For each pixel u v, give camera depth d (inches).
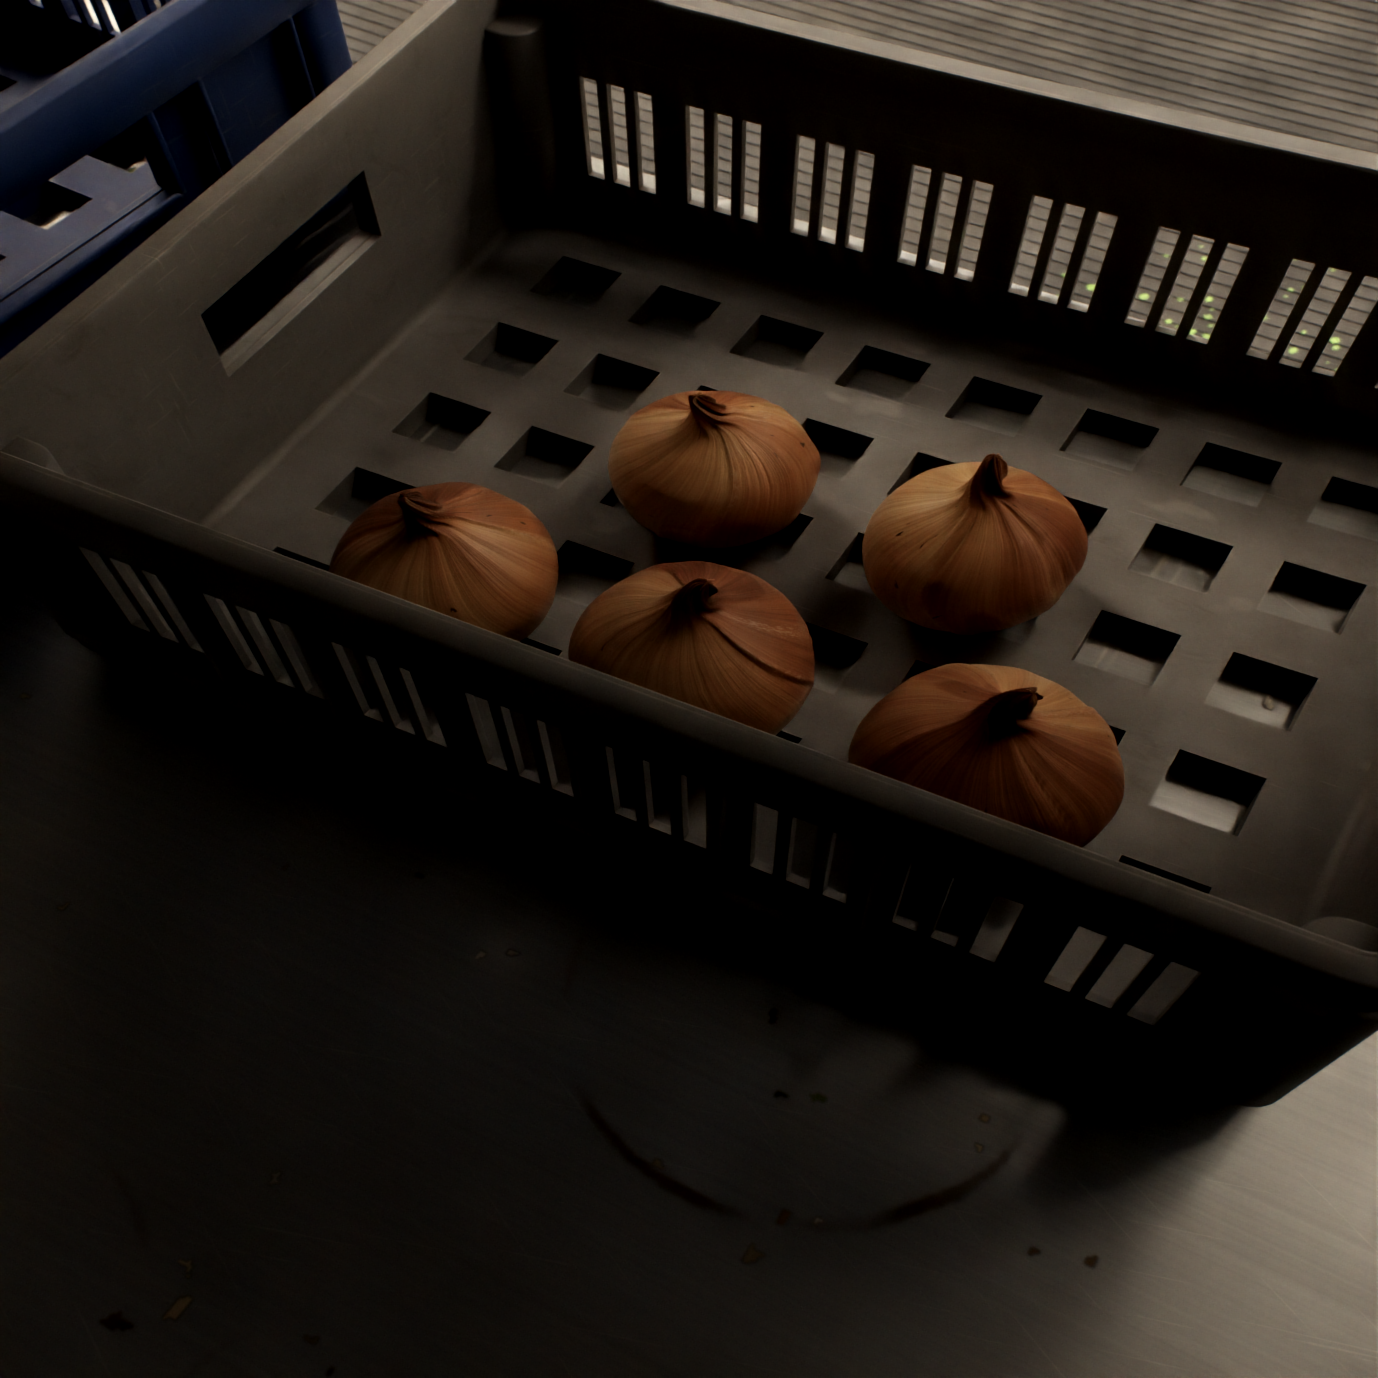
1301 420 22.58
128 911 19.19
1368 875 16.53
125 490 20.29
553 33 22.72
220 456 21.69
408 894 19.20
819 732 19.82
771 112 22.15
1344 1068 17.65
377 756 19.46
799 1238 16.75
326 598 15.84
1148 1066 16.94
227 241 19.72
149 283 18.87
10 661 21.40
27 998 18.58
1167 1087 17.57
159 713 20.84
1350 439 22.35
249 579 16.22
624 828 18.55
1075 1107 17.46
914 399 23.09
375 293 23.09
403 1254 16.78
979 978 17.38
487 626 19.06
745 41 21.33
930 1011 18.14
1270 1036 14.91
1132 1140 17.24
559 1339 16.26
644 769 16.71
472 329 24.22
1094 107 19.89
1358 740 19.53
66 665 21.34
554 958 18.65
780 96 21.85
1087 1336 16.15
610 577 21.94
